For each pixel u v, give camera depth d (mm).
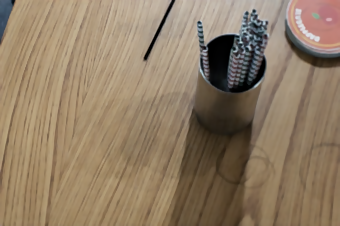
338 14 1110
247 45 909
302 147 1055
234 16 1138
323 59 1103
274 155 1053
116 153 1069
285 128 1067
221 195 1037
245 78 965
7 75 1126
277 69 1101
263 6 1141
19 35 1150
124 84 1108
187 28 1136
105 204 1043
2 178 1066
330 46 1092
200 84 996
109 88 1107
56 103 1104
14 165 1072
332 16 1110
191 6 1149
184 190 1043
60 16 1157
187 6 1150
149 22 1144
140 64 1118
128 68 1117
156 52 1124
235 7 1144
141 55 1124
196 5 1149
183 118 1082
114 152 1070
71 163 1068
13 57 1136
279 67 1102
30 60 1133
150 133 1077
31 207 1048
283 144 1058
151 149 1068
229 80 946
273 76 1098
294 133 1063
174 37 1131
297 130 1065
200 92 1010
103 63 1123
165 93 1099
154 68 1115
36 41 1144
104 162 1065
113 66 1120
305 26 1106
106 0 1163
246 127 1071
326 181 1035
